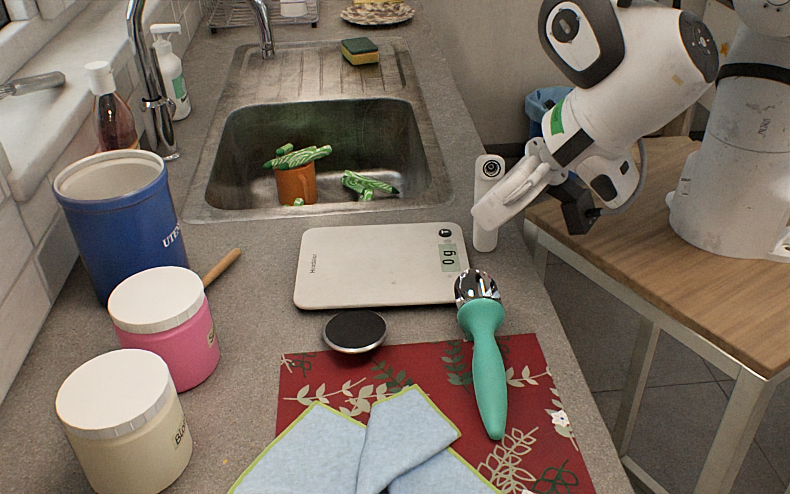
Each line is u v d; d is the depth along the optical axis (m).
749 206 0.795
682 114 2.763
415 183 1.243
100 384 0.567
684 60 0.596
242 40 1.646
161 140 1.099
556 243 0.900
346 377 0.704
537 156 0.758
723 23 2.532
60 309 0.809
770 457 1.673
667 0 0.698
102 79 0.869
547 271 2.323
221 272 0.848
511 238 0.911
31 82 0.882
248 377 0.709
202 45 1.622
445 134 1.182
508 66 2.782
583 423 0.648
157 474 0.580
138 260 0.763
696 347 0.748
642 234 0.873
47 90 0.947
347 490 0.590
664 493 1.448
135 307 0.650
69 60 1.050
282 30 1.705
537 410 0.661
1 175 0.715
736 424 0.733
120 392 0.559
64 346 0.755
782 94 0.718
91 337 0.766
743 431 0.728
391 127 1.355
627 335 2.048
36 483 0.607
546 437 0.634
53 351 0.749
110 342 0.759
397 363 0.719
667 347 2.002
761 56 0.736
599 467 0.606
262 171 1.380
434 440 0.619
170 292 0.668
